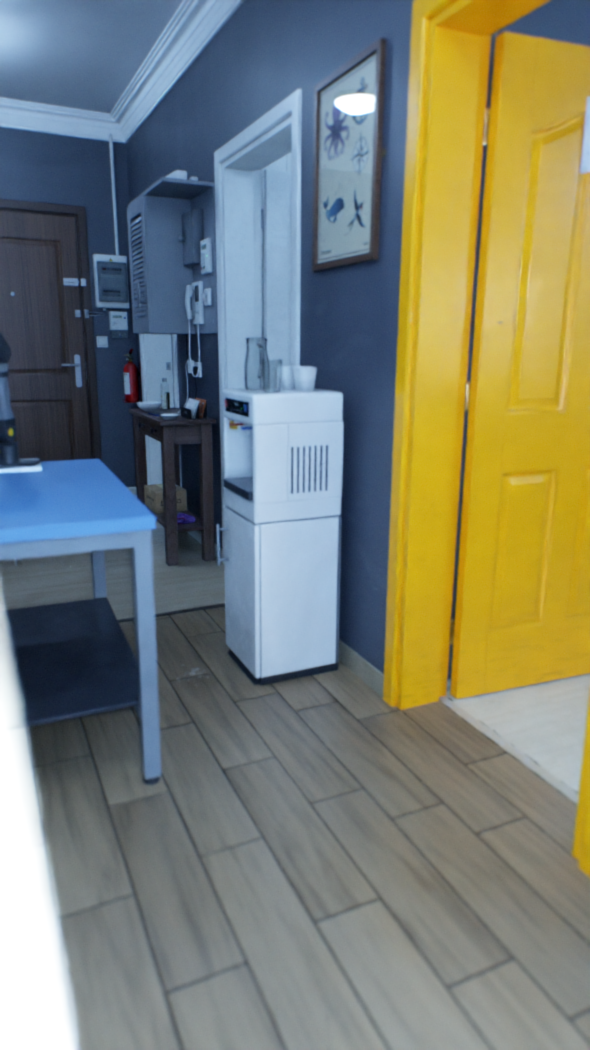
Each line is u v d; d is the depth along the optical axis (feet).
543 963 4.687
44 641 7.700
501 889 5.300
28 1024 0.702
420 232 6.683
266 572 8.053
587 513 8.133
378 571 7.991
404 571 7.493
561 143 6.911
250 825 5.959
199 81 11.835
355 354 7.999
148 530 5.937
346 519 8.572
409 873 5.443
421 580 7.557
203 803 6.238
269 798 6.310
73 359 17.462
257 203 11.632
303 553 8.200
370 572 8.159
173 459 12.423
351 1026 4.246
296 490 7.978
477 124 6.694
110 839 5.789
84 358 17.563
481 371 7.164
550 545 8.043
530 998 4.441
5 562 12.984
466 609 7.797
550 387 7.534
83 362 17.574
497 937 4.882
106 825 5.954
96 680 6.819
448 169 6.600
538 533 7.935
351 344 8.060
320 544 8.268
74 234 16.858
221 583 11.924
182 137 12.952
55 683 6.757
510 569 7.906
